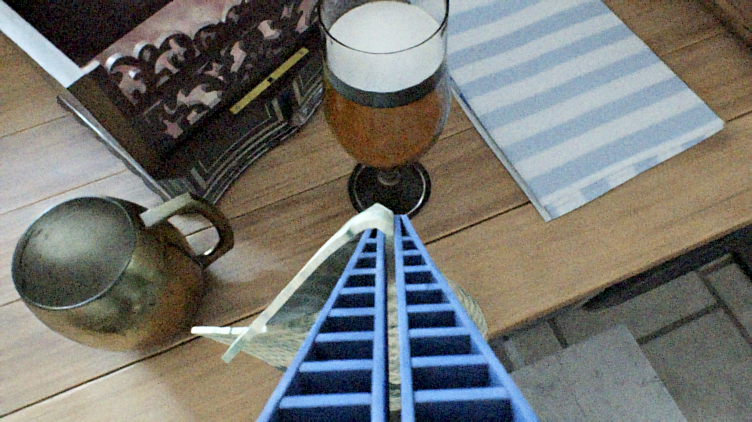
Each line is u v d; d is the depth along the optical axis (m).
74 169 0.457
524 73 0.474
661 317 1.256
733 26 0.487
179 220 0.429
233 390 0.366
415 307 0.105
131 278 0.290
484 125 0.448
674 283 1.292
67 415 0.364
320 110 0.473
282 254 0.411
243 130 0.418
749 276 1.288
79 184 0.450
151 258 0.302
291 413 0.082
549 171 0.425
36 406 0.368
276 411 0.082
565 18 0.502
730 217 0.408
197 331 0.242
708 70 0.474
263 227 0.423
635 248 0.400
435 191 0.431
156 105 0.350
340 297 0.113
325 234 0.418
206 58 0.359
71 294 0.360
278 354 0.247
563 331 1.252
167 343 0.384
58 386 0.373
